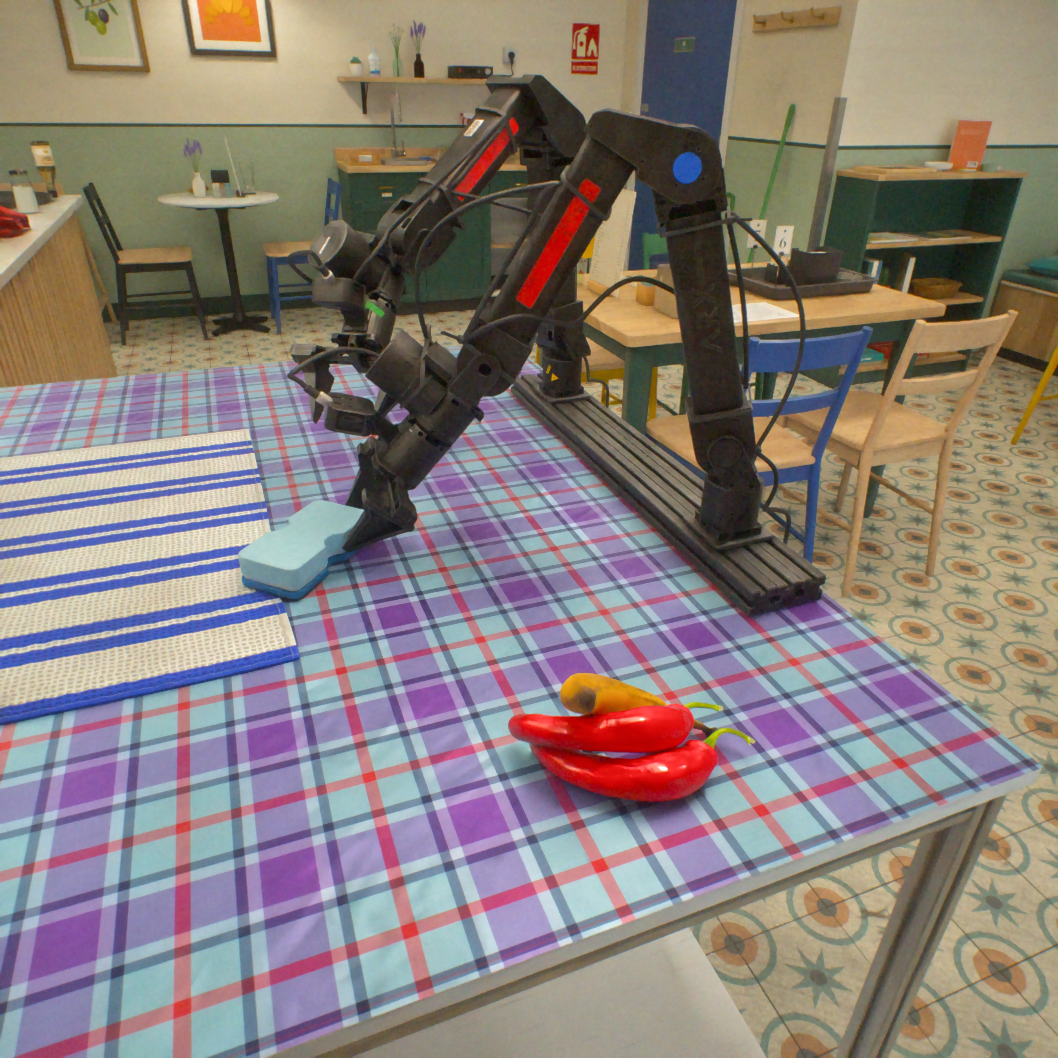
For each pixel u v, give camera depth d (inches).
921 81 142.12
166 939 18.21
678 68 182.29
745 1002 49.77
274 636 28.13
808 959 52.32
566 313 44.01
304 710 24.98
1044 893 56.99
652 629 29.08
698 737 24.23
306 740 23.84
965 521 107.11
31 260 85.93
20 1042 16.20
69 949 17.96
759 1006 49.56
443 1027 39.60
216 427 45.55
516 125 37.41
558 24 194.92
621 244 90.45
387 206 184.10
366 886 19.51
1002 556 99.06
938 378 80.28
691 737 24.23
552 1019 40.03
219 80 175.23
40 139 168.66
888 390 79.44
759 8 153.53
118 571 31.70
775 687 26.35
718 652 27.95
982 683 77.40
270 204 190.45
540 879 19.77
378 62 180.36
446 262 195.45
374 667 26.90
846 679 26.77
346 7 177.44
